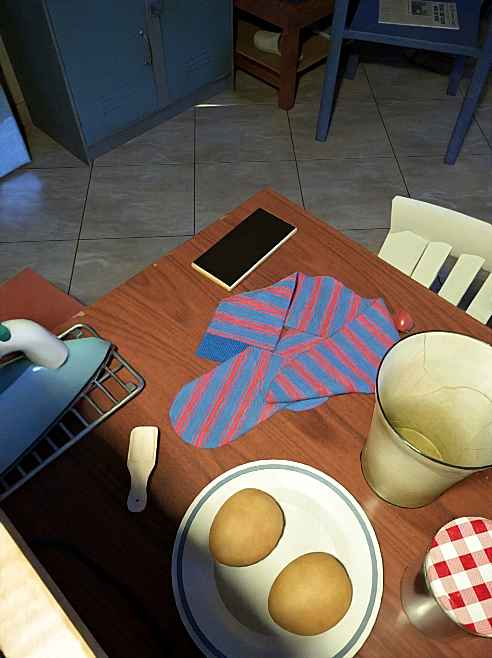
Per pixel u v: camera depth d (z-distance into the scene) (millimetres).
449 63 2415
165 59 2006
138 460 566
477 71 1789
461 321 682
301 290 708
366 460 537
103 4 1702
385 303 699
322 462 569
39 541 514
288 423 596
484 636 381
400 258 796
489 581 393
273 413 599
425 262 775
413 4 1926
